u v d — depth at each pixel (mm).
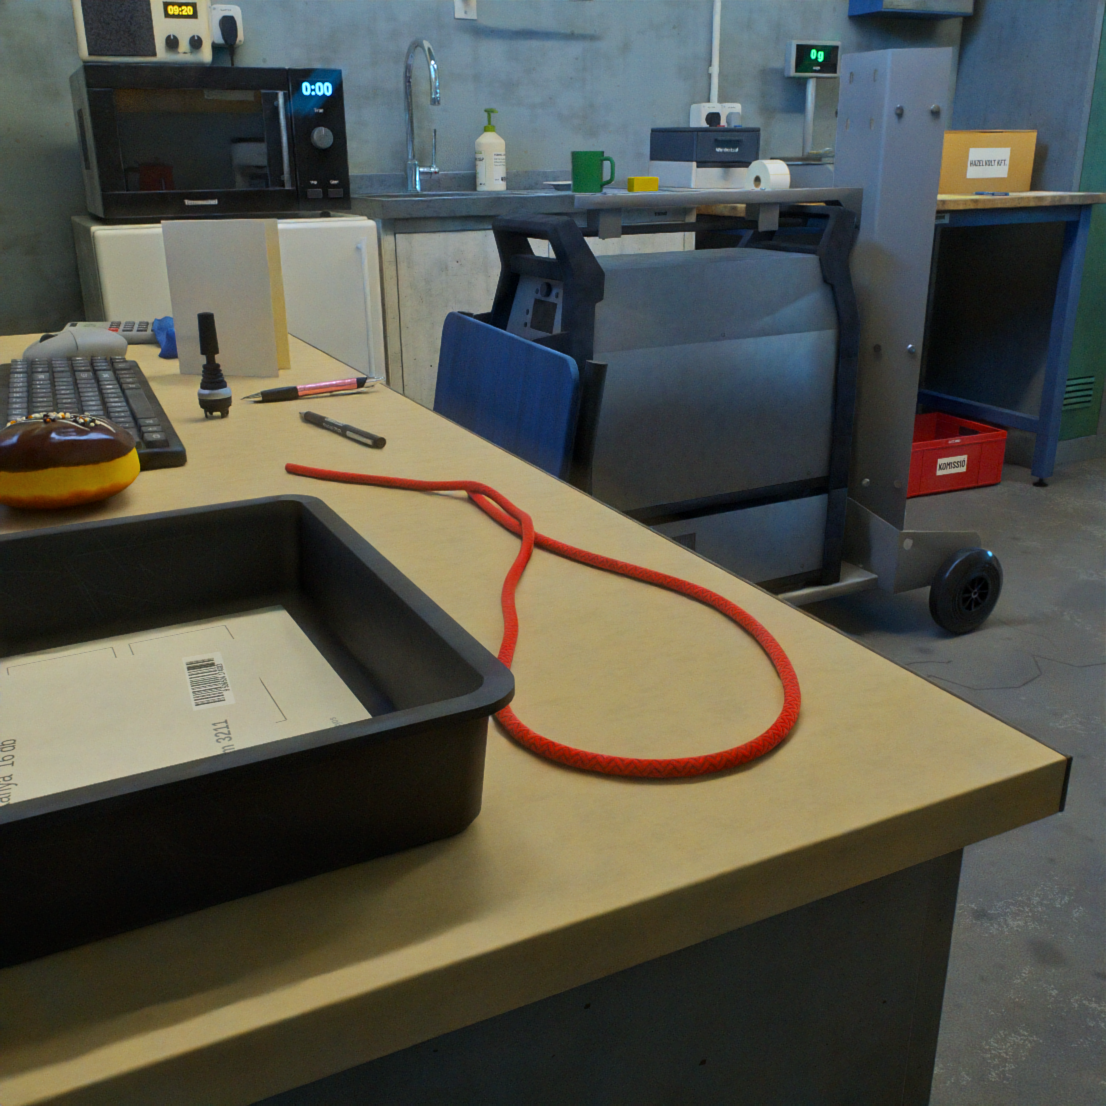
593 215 1939
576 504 727
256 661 495
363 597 473
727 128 2833
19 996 304
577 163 2633
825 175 3025
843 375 2102
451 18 2813
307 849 343
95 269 2145
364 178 2821
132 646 512
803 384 2073
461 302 2490
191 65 2108
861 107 2135
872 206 2152
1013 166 3207
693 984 384
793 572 2203
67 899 312
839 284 2055
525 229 1859
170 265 1153
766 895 365
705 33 3132
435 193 2805
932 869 431
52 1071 279
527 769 413
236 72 2144
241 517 548
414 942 323
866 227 2175
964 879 1553
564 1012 361
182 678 479
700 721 447
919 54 2041
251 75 2158
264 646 510
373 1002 307
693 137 2807
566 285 1814
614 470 1933
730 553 2113
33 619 515
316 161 2259
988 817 406
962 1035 1279
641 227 1971
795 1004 413
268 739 427
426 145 2881
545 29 2927
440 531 678
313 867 347
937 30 3475
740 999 398
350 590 490
